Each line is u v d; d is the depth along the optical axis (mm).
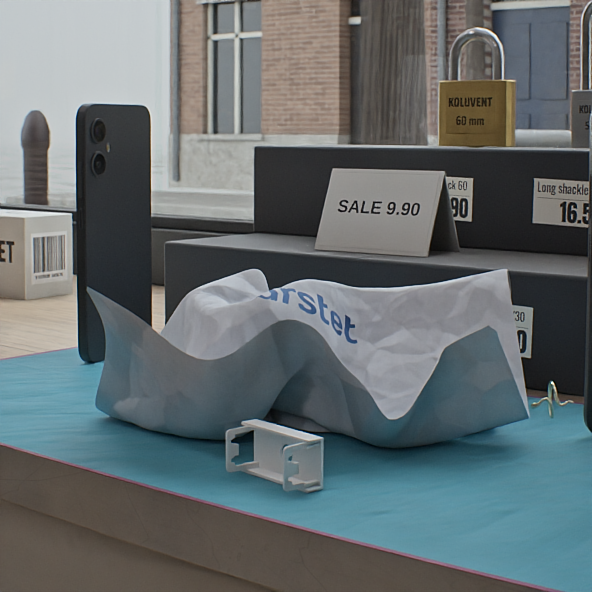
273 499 504
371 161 917
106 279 809
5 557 619
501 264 764
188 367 562
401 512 486
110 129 808
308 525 470
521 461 561
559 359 712
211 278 889
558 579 408
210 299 641
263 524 482
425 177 827
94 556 572
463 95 908
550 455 571
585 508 488
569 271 725
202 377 560
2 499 617
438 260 788
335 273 816
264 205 987
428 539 453
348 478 536
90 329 794
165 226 1230
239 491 515
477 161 858
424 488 520
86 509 552
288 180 970
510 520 474
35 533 601
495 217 851
